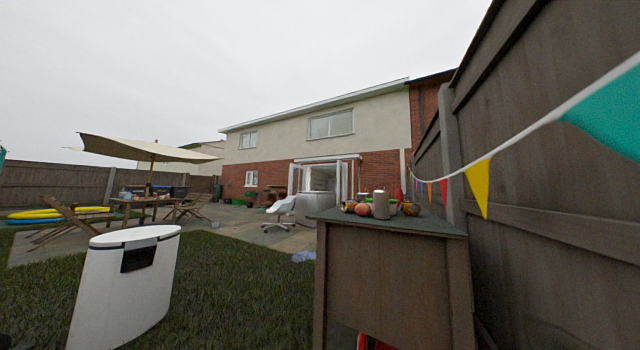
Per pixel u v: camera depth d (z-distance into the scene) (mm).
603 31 227
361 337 750
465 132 673
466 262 428
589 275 253
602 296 238
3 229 2427
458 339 415
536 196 344
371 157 4444
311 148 5466
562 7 280
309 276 1337
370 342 771
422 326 475
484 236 552
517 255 404
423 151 1530
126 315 738
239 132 7609
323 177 9346
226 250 1786
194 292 1109
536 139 340
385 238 555
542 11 317
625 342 215
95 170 4559
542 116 323
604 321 236
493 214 459
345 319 581
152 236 824
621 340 219
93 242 732
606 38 224
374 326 534
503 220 417
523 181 377
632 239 189
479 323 584
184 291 1099
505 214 409
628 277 211
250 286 1188
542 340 340
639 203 198
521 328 398
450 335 444
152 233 855
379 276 548
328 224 664
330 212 773
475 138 592
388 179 4154
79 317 686
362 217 654
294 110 5692
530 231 334
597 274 243
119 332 721
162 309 871
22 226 2537
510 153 415
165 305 892
